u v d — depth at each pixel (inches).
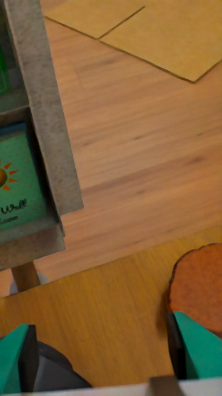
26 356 7.47
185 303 26.41
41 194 45.00
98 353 26.88
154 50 95.71
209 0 102.17
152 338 27.04
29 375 7.55
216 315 26.02
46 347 23.72
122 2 104.16
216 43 95.44
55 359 23.67
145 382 25.88
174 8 101.77
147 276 28.91
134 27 99.68
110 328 27.53
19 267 53.92
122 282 28.86
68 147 44.39
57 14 103.73
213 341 7.24
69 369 23.21
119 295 28.47
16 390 7.08
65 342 27.35
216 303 26.33
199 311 26.16
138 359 26.52
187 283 26.94
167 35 97.68
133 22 100.51
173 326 8.05
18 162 42.68
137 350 26.77
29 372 7.58
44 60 39.60
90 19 102.07
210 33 97.04
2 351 7.49
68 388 22.87
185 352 7.29
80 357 26.85
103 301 28.37
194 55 94.15
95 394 4.43
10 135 41.48
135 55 95.31
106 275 29.17
